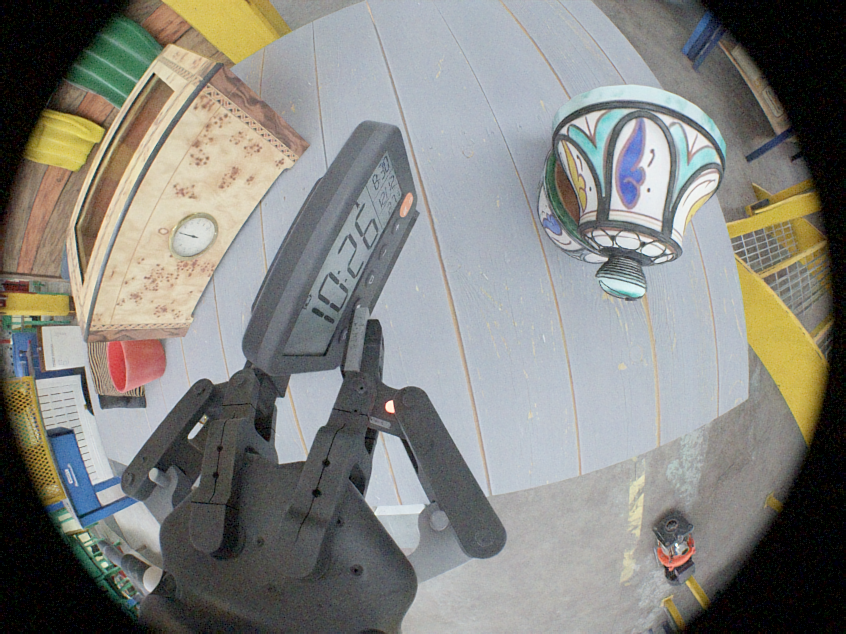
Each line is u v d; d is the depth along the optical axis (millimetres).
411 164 330
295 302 87
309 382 351
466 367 314
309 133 362
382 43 345
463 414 313
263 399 102
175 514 56
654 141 107
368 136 93
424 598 1008
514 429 301
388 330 332
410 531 733
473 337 313
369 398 92
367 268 130
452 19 323
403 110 334
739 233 478
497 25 309
